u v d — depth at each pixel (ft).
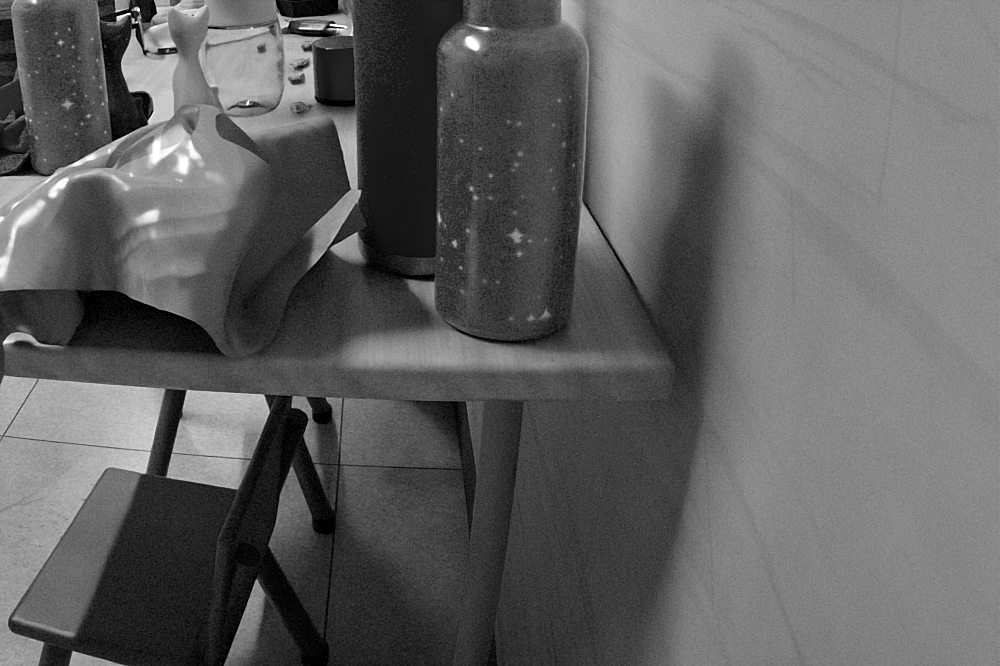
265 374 1.307
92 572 2.690
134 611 2.503
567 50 1.123
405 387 1.242
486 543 1.620
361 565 3.627
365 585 3.505
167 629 2.415
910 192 0.589
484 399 1.210
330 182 1.553
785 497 0.788
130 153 1.503
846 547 0.624
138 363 1.371
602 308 1.284
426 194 1.431
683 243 1.224
